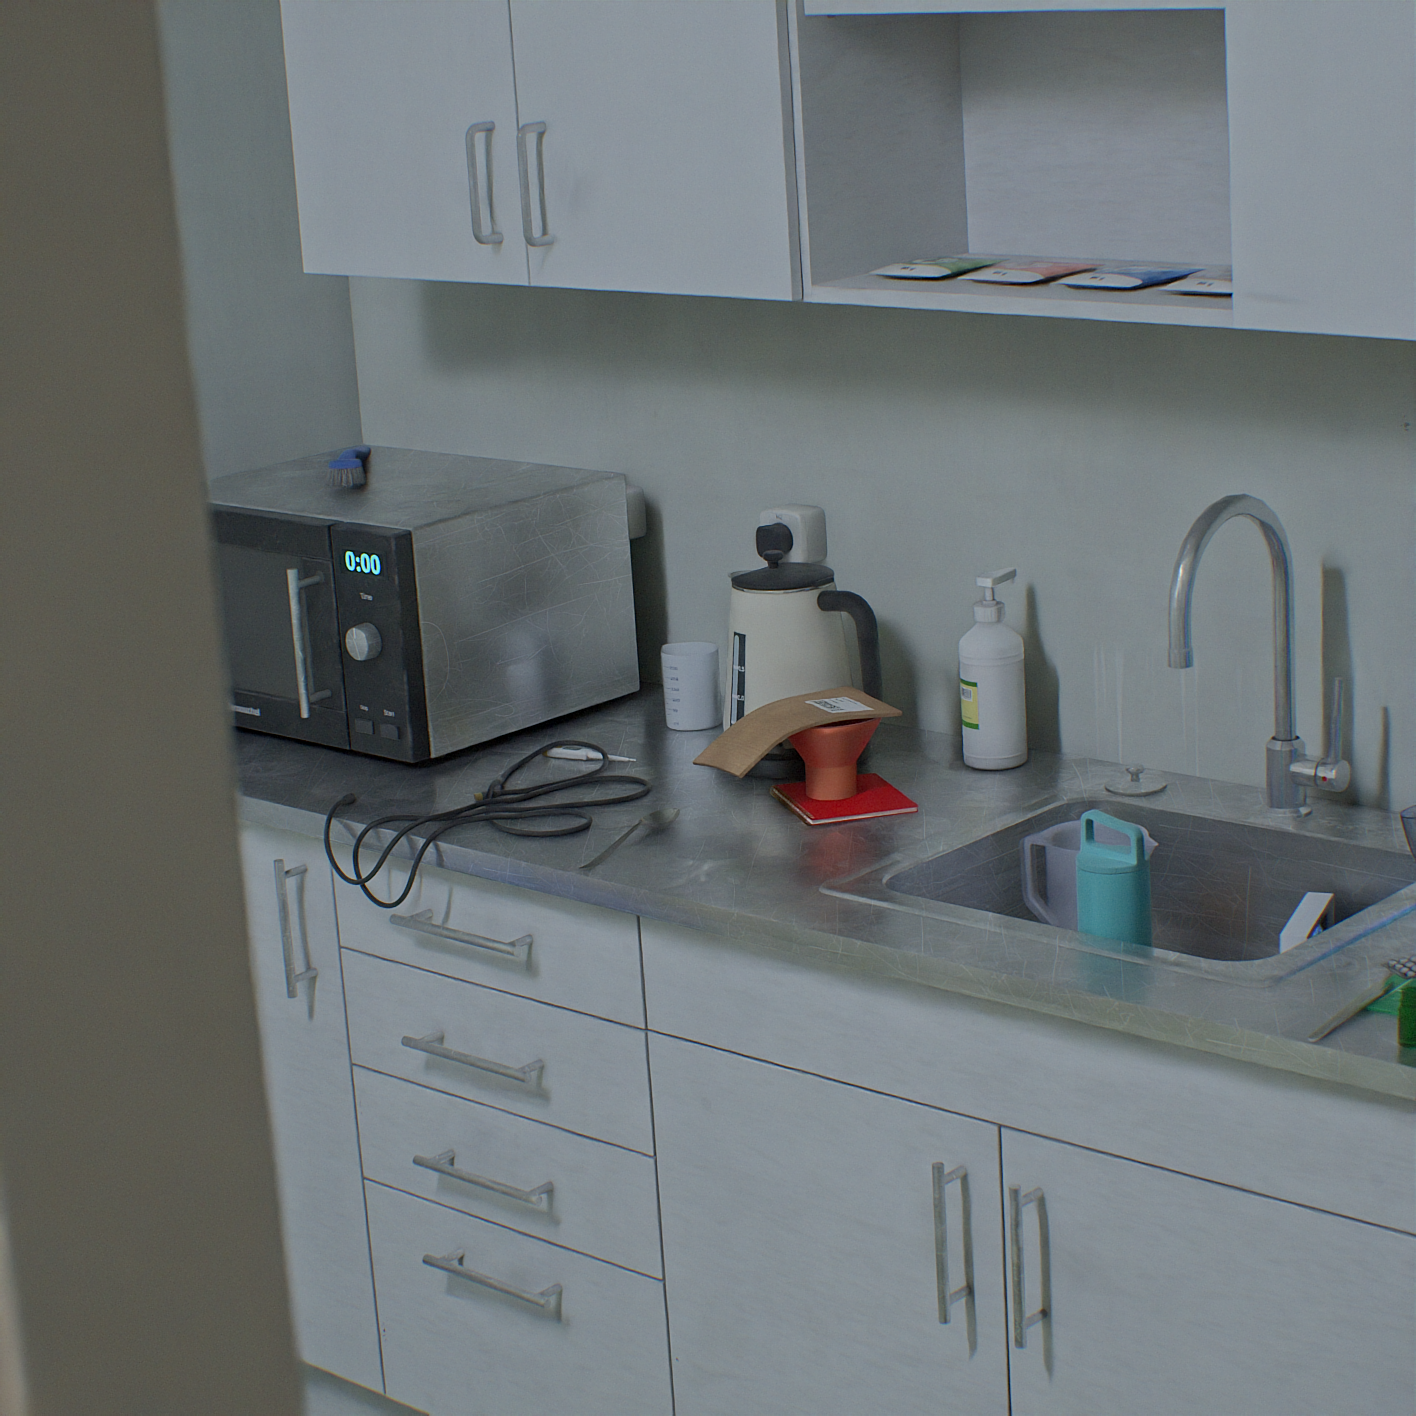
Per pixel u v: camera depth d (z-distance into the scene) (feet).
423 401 13.927
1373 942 9.641
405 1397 12.422
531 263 11.848
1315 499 10.902
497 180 11.871
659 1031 10.909
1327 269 9.517
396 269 12.370
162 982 1.974
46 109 1.826
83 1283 1.956
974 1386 10.264
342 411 14.155
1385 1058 8.725
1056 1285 9.917
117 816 1.932
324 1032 12.222
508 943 11.160
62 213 1.845
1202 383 11.112
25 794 1.879
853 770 11.397
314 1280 12.657
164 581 1.936
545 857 11.022
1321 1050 8.849
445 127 11.998
